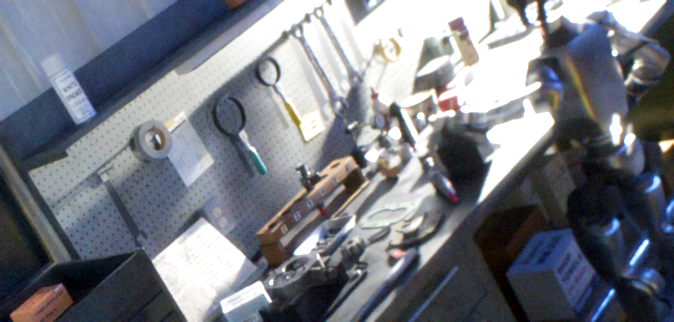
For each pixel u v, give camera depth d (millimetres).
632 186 2705
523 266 3011
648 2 3073
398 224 2523
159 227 2706
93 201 2575
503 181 2466
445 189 2503
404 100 3421
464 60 3556
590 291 3027
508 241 3128
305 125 3106
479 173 2567
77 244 2531
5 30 2513
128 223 2640
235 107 2927
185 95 2808
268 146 2999
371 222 2666
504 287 3197
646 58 2535
